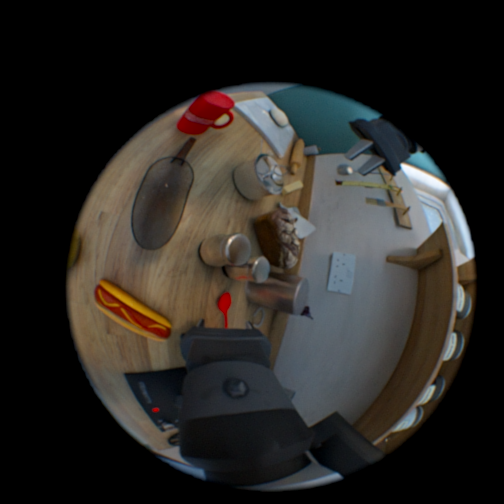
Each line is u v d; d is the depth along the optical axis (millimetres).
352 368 301
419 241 198
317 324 401
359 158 311
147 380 100
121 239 69
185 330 189
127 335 88
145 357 112
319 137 302
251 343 129
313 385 358
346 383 295
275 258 322
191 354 85
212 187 168
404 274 246
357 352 306
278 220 236
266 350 147
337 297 378
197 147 94
